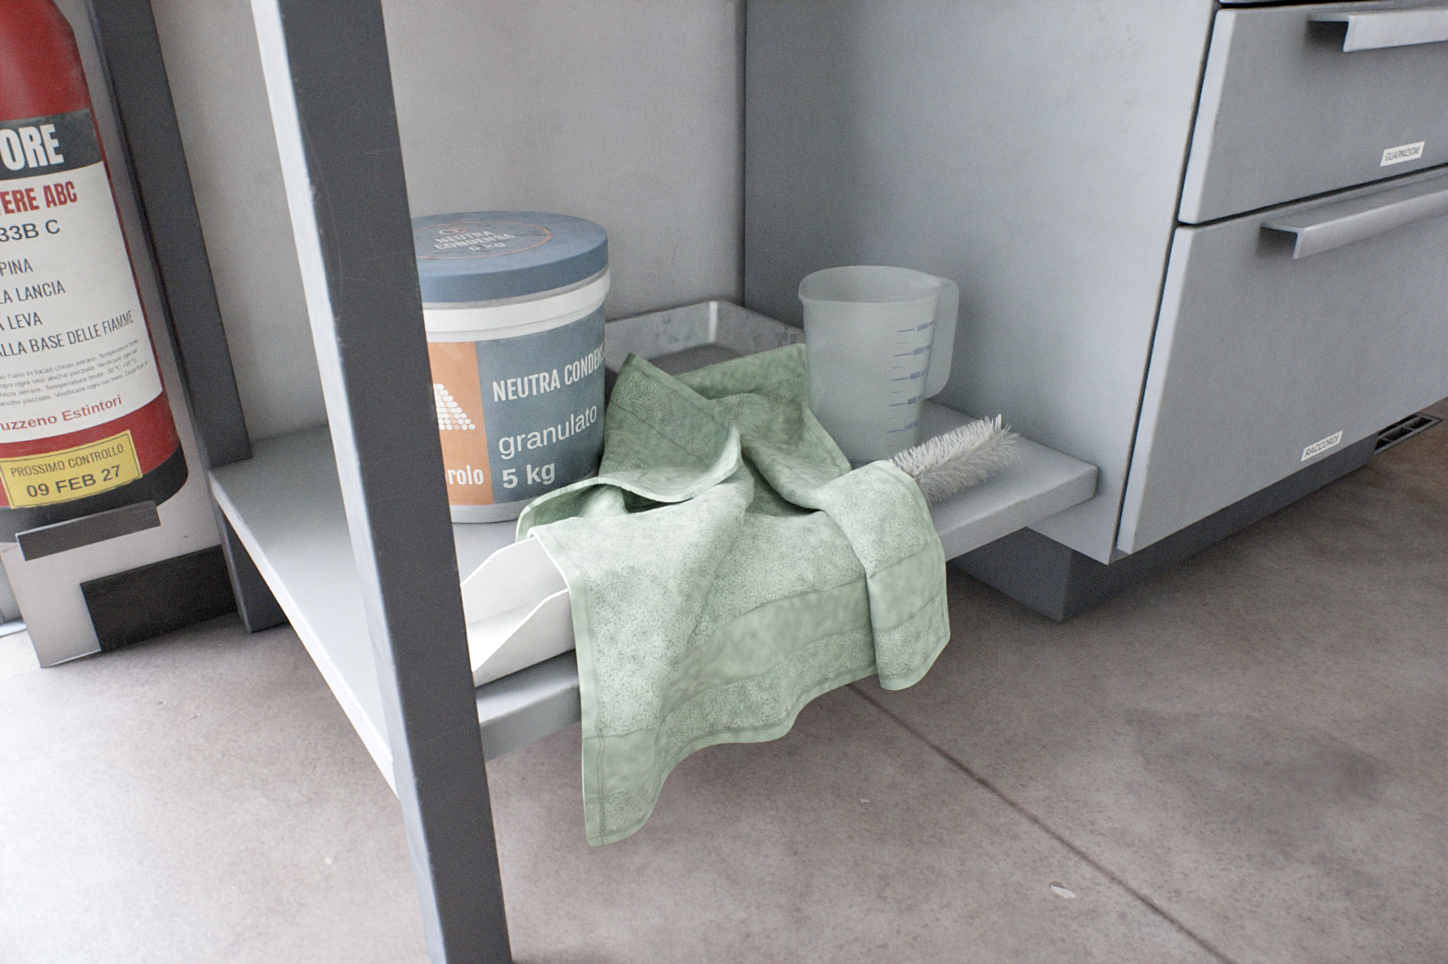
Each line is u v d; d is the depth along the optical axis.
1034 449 0.914
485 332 0.732
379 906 0.694
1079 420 0.887
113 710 0.888
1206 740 0.828
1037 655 0.936
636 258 1.159
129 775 0.814
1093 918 0.675
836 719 0.860
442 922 0.572
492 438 0.772
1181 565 1.072
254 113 0.886
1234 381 0.880
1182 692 0.884
